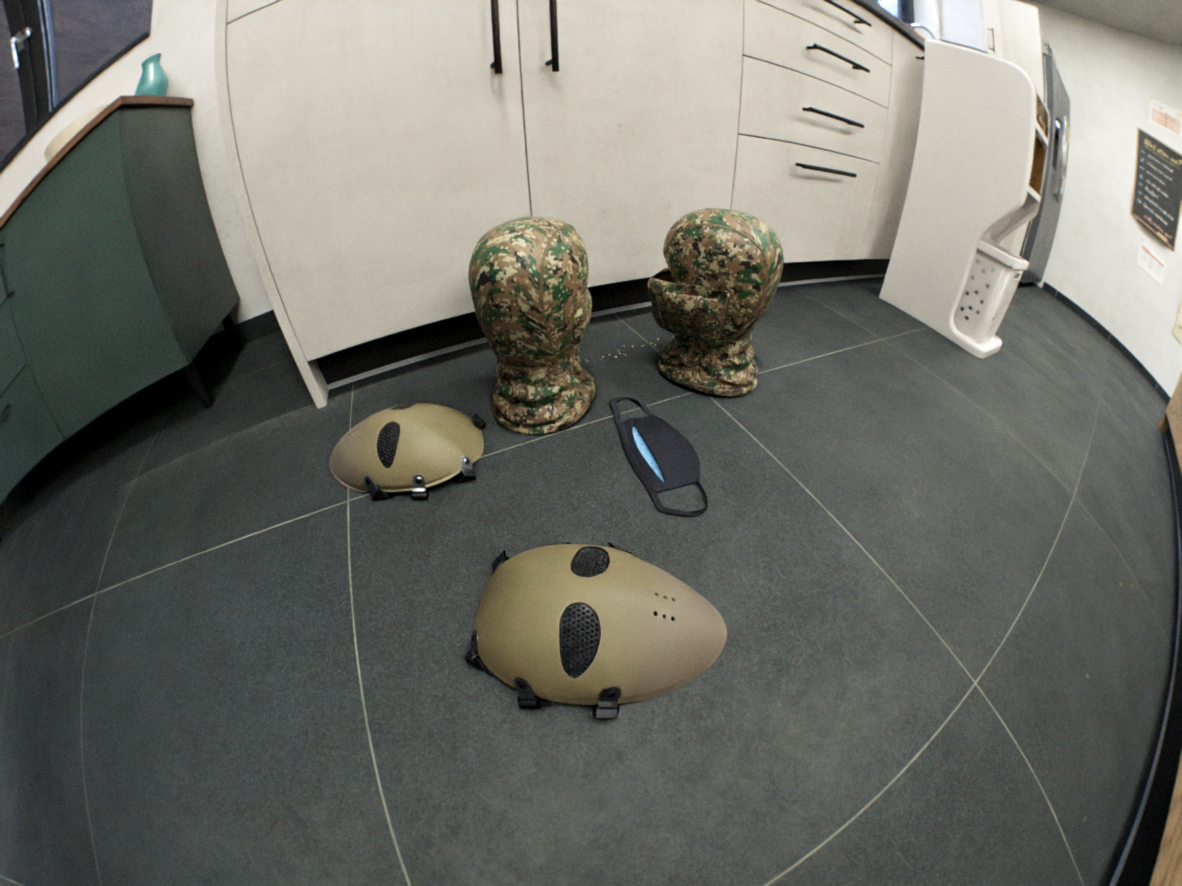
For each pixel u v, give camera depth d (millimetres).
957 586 406
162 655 335
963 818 207
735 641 394
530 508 531
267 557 466
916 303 990
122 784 172
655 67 554
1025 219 662
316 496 549
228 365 909
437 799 284
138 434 703
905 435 621
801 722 325
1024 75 302
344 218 535
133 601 381
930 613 387
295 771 280
